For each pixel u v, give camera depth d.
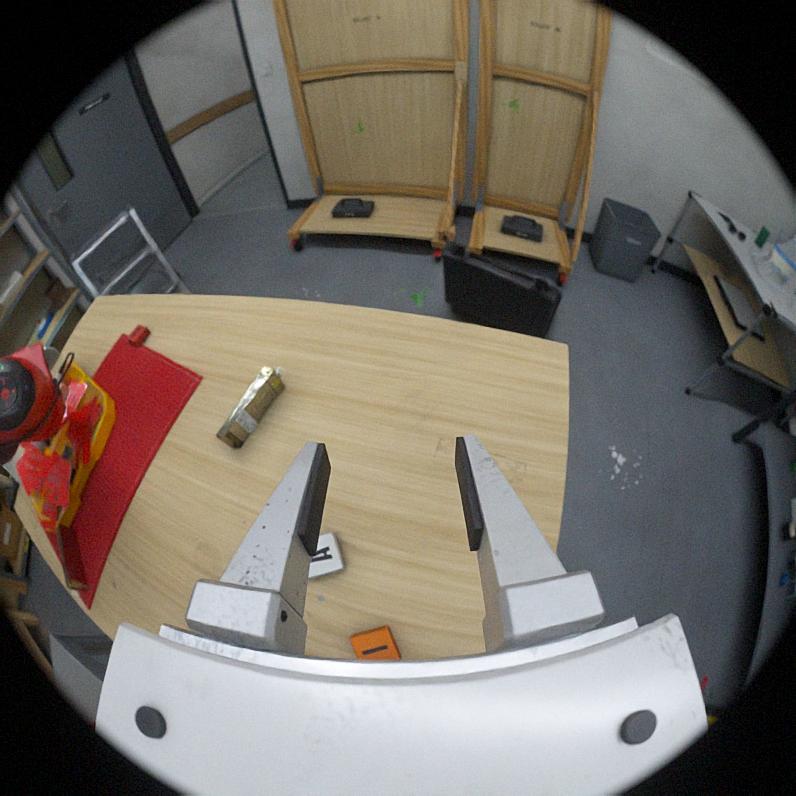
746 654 0.542
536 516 0.326
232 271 1.802
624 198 1.373
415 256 1.712
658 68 0.556
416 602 0.294
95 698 0.195
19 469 0.304
